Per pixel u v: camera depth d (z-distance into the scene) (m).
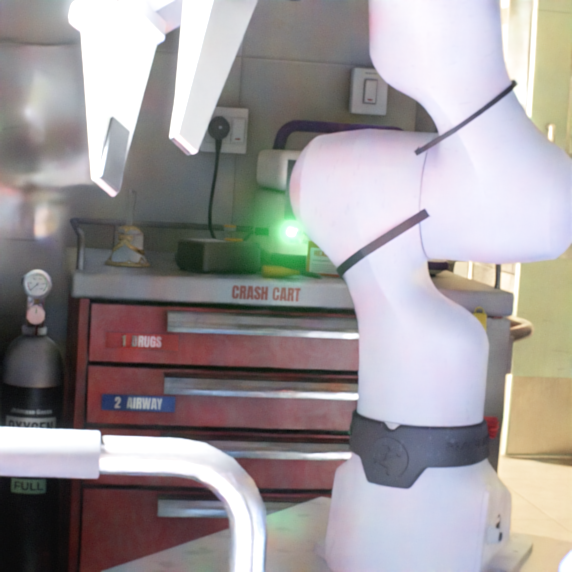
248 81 2.841
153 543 2.318
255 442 2.308
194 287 2.291
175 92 2.821
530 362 5.761
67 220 2.811
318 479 2.351
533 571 1.349
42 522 2.502
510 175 1.234
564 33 5.658
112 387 2.284
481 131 1.229
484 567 1.315
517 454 5.789
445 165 1.250
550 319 5.758
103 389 2.282
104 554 2.307
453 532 1.281
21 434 0.952
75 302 2.428
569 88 5.680
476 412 1.296
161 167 2.830
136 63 0.594
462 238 1.261
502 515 1.373
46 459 0.948
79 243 2.311
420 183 1.260
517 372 5.756
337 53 2.864
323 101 2.868
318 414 2.341
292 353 2.325
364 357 1.306
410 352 1.271
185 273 2.353
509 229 1.244
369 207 1.275
